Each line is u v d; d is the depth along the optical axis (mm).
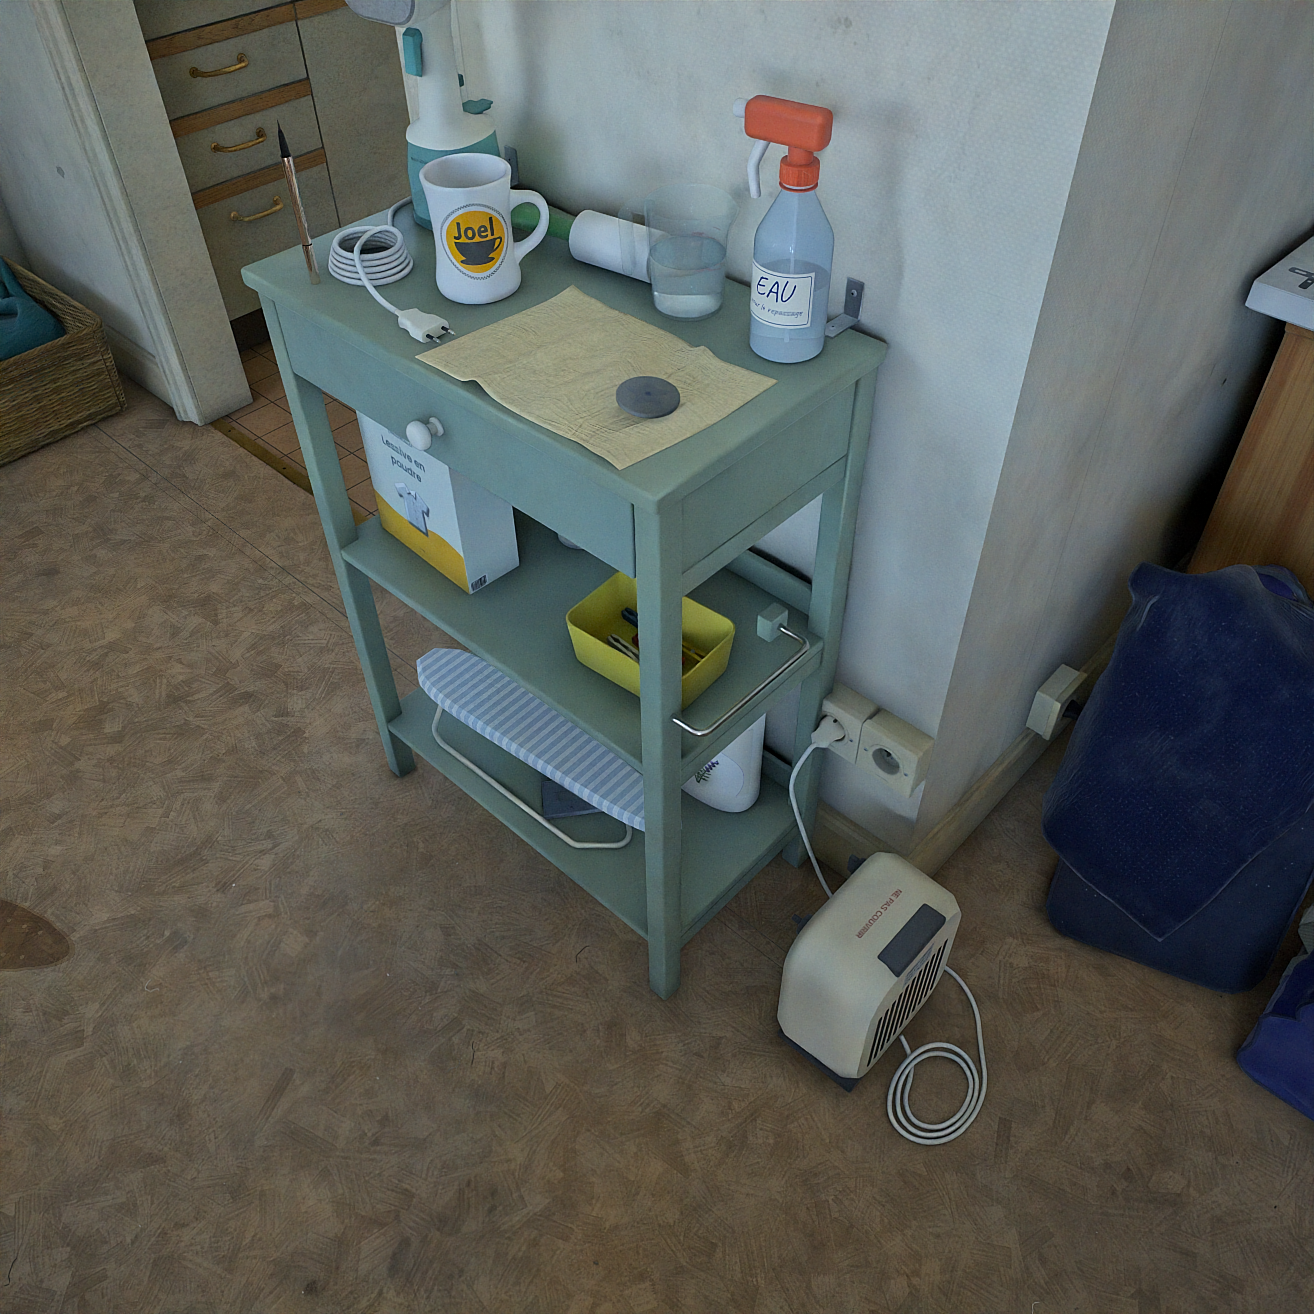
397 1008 1535
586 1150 1399
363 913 1641
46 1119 1434
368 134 2654
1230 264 1355
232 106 2384
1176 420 1517
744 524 1081
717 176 1159
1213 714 1396
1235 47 1036
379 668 1653
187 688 1963
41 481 2394
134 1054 1494
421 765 1835
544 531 1507
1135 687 1427
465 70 1336
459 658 1651
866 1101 1438
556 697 1295
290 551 2221
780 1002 1420
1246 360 1649
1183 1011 1519
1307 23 1149
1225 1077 1454
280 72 2429
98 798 1795
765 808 1604
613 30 1152
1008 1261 1304
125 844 1732
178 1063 1484
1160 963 1547
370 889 1670
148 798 1794
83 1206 1359
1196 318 1358
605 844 1554
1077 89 871
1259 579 1423
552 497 1057
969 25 902
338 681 1970
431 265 1228
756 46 1047
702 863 1539
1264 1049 1409
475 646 1357
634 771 1498
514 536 1423
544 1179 1375
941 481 1169
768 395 1038
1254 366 1706
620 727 1262
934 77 945
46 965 1587
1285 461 1565
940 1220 1337
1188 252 1217
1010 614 1373
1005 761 1698
